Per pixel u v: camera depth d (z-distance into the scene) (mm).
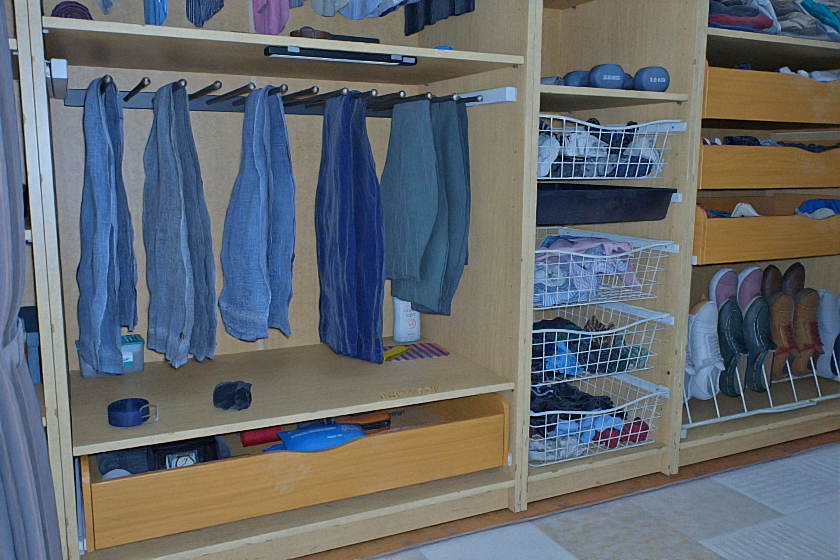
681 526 1741
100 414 1521
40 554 893
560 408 2093
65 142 1760
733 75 1944
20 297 1000
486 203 1838
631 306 2101
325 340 1824
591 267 1928
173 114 1450
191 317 1511
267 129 1539
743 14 1985
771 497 1896
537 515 1789
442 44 1994
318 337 2119
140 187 1849
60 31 1273
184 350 1518
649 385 2058
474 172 1882
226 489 1490
